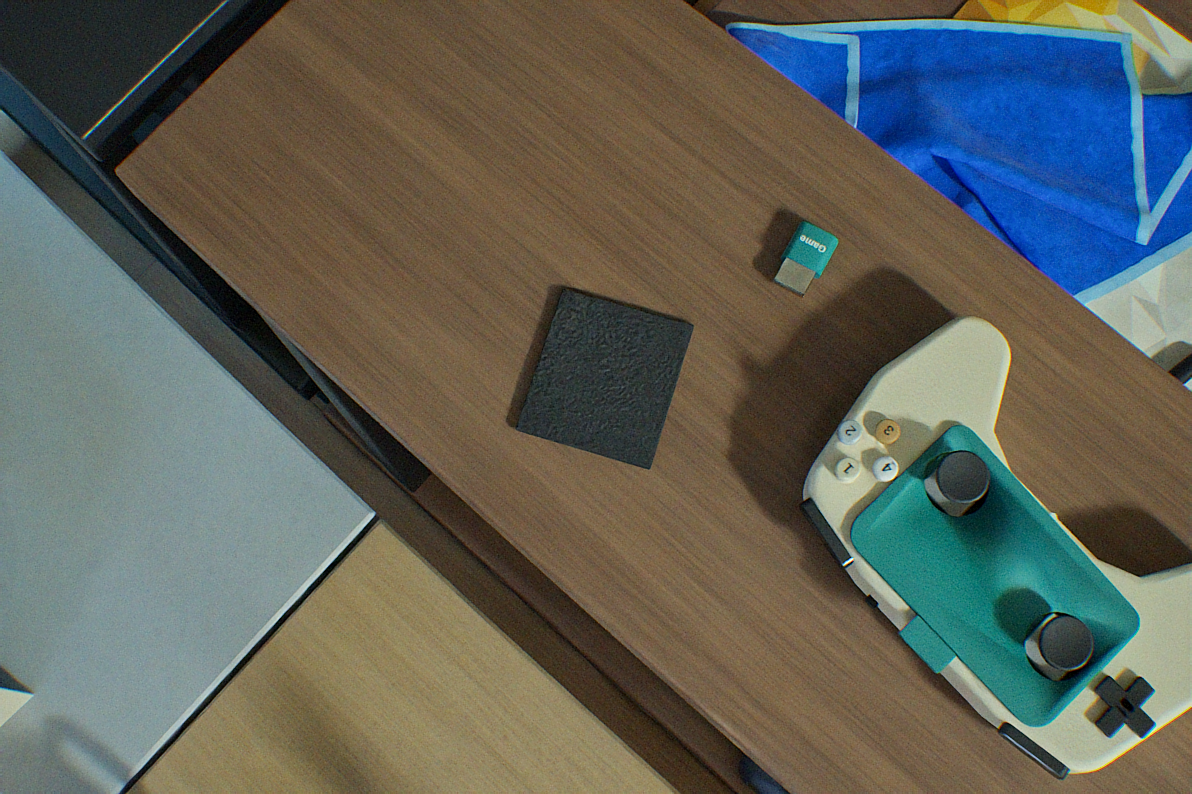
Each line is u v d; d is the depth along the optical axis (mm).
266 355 855
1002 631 423
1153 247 835
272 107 520
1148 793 427
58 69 533
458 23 526
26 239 868
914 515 436
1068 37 881
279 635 783
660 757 1502
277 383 1658
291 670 776
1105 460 460
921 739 438
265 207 508
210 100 523
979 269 484
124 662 783
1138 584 427
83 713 776
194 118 521
